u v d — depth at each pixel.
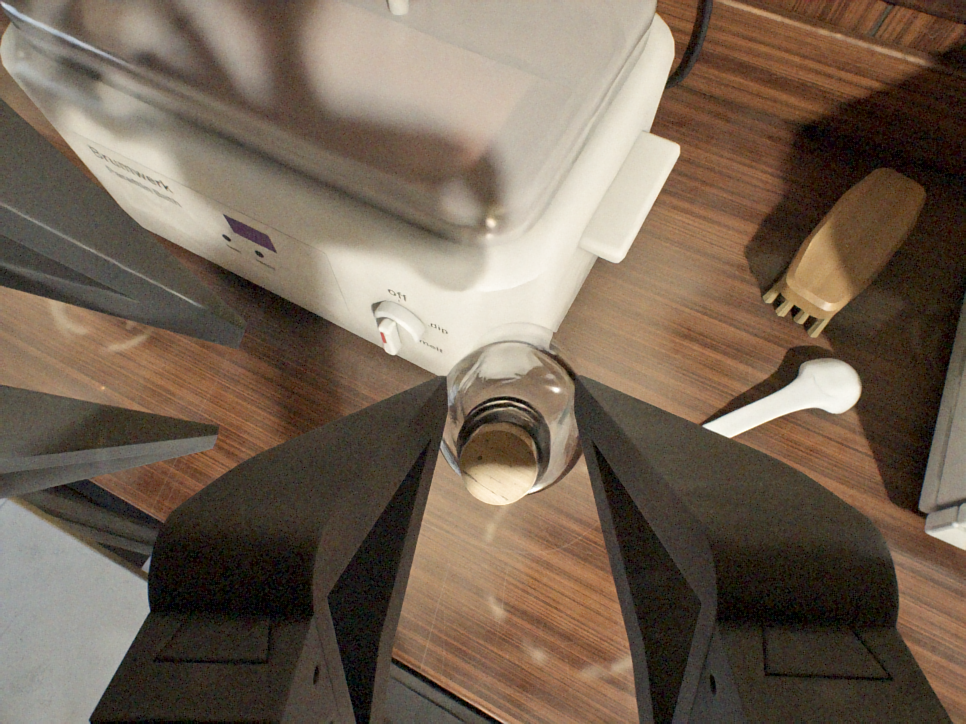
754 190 0.551
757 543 0.070
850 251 0.472
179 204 0.433
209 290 0.110
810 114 0.565
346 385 0.476
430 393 0.129
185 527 0.074
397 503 0.120
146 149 0.382
